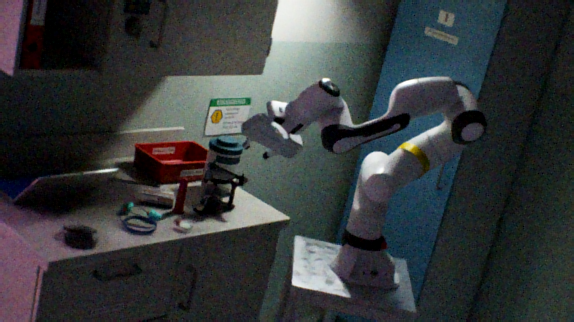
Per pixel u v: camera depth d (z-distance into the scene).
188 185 2.927
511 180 3.959
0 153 2.690
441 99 2.618
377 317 2.770
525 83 3.720
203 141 3.307
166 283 2.602
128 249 2.409
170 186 2.883
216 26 2.683
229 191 2.906
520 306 4.017
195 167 2.955
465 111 2.640
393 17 3.834
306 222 3.941
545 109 3.871
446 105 2.635
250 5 2.749
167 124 3.150
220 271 2.753
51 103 2.778
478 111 2.645
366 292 2.814
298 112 2.577
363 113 3.938
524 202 3.969
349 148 2.581
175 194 2.829
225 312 2.846
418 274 3.748
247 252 2.812
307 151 3.761
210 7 2.638
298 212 3.873
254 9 2.767
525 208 3.968
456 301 4.021
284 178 3.720
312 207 3.931
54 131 2.825
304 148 3.739
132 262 2.473
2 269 2.396
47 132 2.808
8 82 2.646
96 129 2.939
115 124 2.987
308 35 3.496
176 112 3.159
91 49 2.478
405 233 3.779
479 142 3.632
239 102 3.357
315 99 2.545
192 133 3.252
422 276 3.735
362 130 2.562
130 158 3.039
